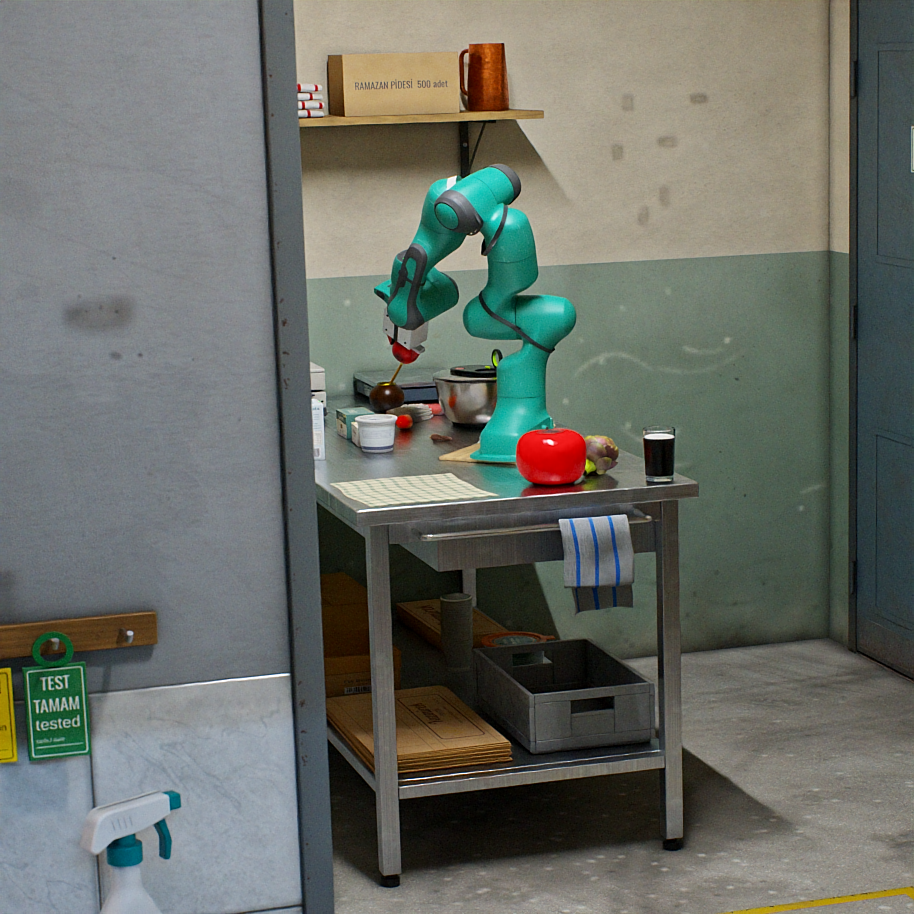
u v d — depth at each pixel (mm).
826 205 6695
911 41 6124
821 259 6722
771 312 6707
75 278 2148
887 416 6447
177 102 2145
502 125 6373
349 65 5965
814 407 6803
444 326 6431
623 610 6747
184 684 2250
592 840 5238
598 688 5143
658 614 5069
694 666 6678
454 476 5112
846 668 6613
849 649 6800
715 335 6670
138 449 2195
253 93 2164
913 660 6425
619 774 5707
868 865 5032
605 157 6476
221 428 2214
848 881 4940
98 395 2175
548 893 4917
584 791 5584
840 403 6742
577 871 5044
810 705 6255
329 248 6297
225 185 2172
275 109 2163
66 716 2188
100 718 2232
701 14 6479
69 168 2128
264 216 2188
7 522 2172
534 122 6398
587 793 5568
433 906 4860
